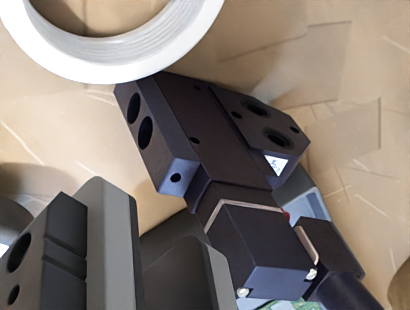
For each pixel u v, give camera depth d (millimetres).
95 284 76
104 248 79
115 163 284
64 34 224
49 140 264
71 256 79
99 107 259
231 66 261
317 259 186
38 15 216
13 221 243
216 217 193
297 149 241
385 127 312
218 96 250
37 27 204
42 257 76
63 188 286
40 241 78
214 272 96
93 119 263
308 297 191
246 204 195
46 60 210
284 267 176
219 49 253
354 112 299
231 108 246
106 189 87
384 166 335
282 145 246
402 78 290
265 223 191
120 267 79
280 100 281
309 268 182
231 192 197
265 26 250
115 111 263
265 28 250
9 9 192
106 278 75
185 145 207
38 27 207
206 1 208
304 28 255
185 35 217
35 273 75
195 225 306
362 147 319
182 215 315
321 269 185
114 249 80
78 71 216
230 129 233
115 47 230
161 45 221
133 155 283
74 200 87
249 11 242
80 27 229
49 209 82
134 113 240
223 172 203
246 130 235
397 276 419
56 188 285
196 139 215
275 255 179
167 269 104
